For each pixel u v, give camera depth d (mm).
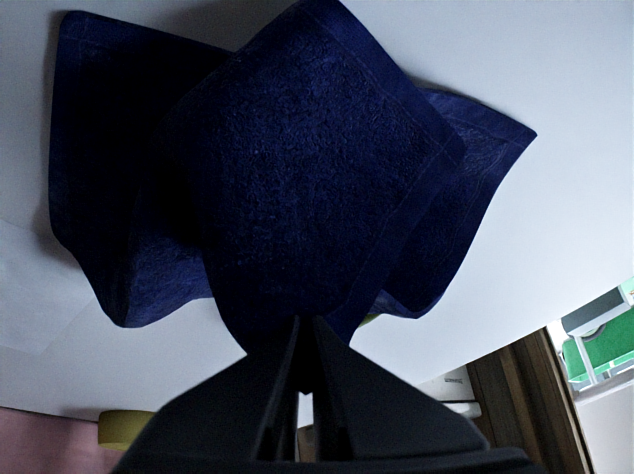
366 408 63
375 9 119
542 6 119
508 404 1291
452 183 188
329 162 130
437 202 192
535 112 163
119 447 539
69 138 137
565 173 202
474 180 187
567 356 2786
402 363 457
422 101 133
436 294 197
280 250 128
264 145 121
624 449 1301
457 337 408
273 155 122
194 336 313
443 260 196
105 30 106
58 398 450
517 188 209
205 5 110
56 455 513
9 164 144
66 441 533
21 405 482
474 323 380
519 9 121
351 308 132
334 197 133
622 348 2448
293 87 116
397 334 370
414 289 201
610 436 1365
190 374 394
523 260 283
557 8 120
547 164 194
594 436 1422
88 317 267
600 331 2577
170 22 113
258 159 121
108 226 183
